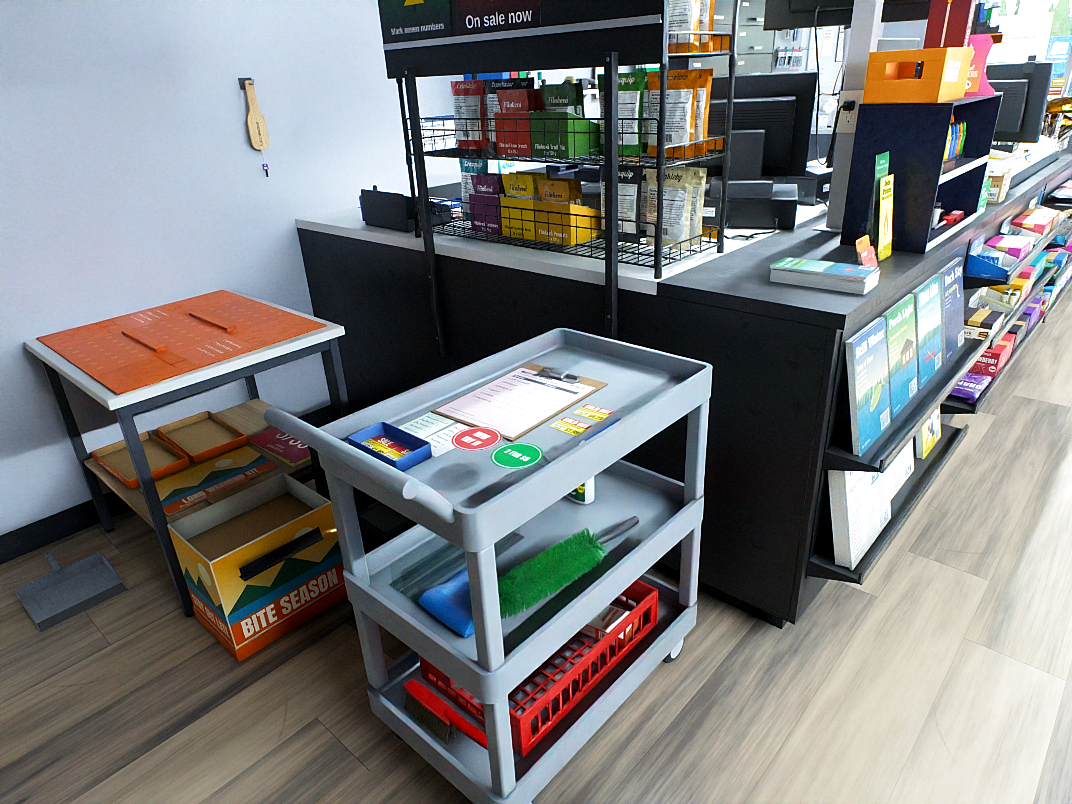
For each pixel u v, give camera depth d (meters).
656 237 1.745
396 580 1.473
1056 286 3.408
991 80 2.316
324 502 2.043
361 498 2.351
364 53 2.899
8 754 1.685
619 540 1.564
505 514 1.084
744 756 1.590
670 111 1.804
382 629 2.012
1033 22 2.174
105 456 2.413
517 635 1.312
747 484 1.787
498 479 1.202
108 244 2.379
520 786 1.337
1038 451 2.747
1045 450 2.751
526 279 2.070
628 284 1.822
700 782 1.537
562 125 1.913
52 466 2.424
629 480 1.789
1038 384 3.300
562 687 1.481
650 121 1.854
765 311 1.587
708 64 4.474
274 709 1.770
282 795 1.554
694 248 1.942
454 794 1.537
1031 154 3.471
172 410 2.683
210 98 2.502
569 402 1.461
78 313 2.365
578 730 1.457
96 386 1.845
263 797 1.552
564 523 1.633
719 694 1.750
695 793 1.514
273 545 1.910
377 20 2.905
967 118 2.162
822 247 2.009
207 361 1.953
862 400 1.598
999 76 2.299
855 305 1.519
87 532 2.529
